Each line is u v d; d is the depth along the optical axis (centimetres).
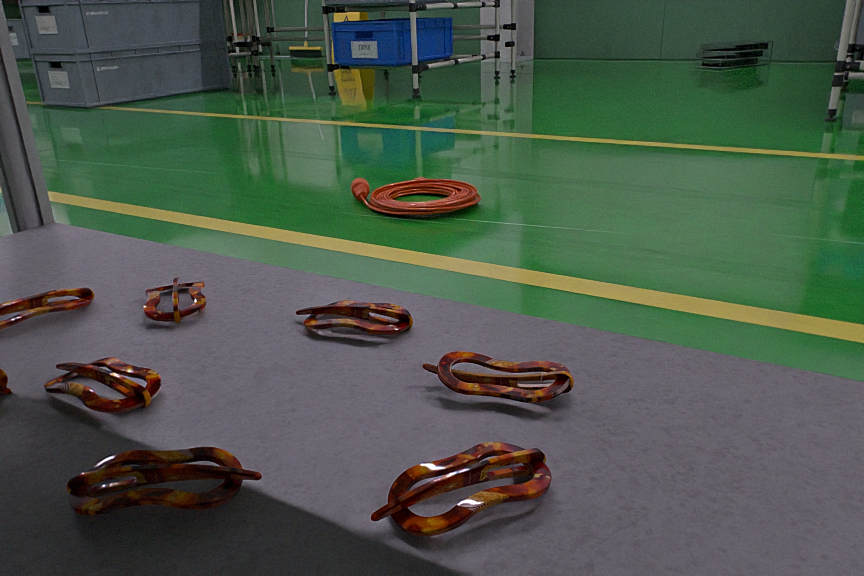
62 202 187.7
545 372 53.7
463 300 118.2
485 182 194.0
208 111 345.2
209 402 51.1
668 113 295.5
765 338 101.9
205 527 38.8
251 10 528.3
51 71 372.8
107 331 63.0
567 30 564.4
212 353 58.3
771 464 42.4
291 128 289.6
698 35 518.1
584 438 45.5
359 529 38.3
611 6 541.6
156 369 56.1
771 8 489.4
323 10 379.8
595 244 142.8
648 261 132.7
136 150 254.6
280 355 57.6
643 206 167.2
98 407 48.9
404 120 299.9
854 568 34.6
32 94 443.7
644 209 164.9
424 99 362.2
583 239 145.9
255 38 534.0
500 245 144.0
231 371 55.4
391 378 53.5
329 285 71.7
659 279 124.2
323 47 687.5
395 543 37.2
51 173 222.4
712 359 54.8
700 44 519.4
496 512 39.2
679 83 392.3
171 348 59.4
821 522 37.7
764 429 45.8
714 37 513.2
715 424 46.5
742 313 110.0
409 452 44.7
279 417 49.0
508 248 142.1
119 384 51.2
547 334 59.7
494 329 60.9
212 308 67.1
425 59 387.8
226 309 66.8
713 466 42.4
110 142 271.8
